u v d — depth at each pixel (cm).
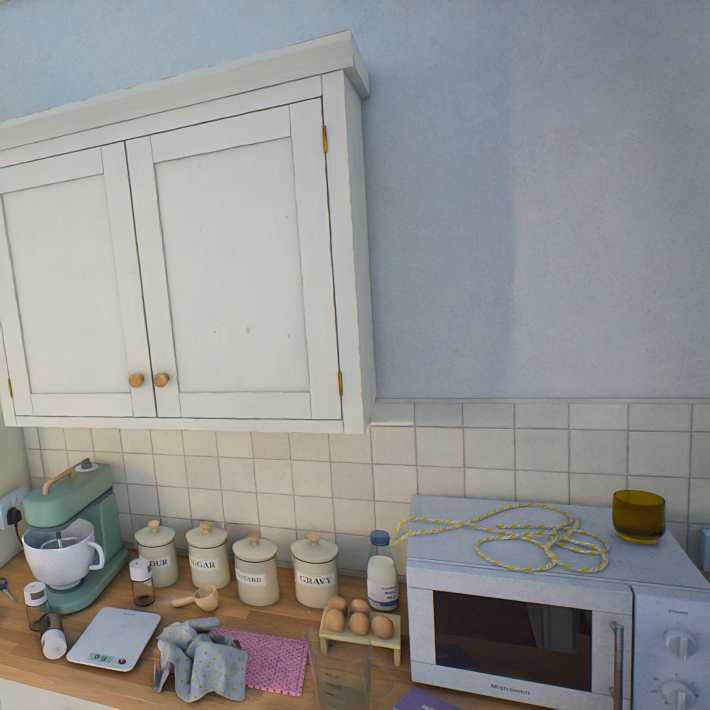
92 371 152.6
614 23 119.8
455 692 120.9
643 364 129.0
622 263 127.1
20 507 198.6
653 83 119.1
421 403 149.2
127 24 162.7
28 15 174.9
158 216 135.5
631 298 127.6
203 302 135.8
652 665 103.9
